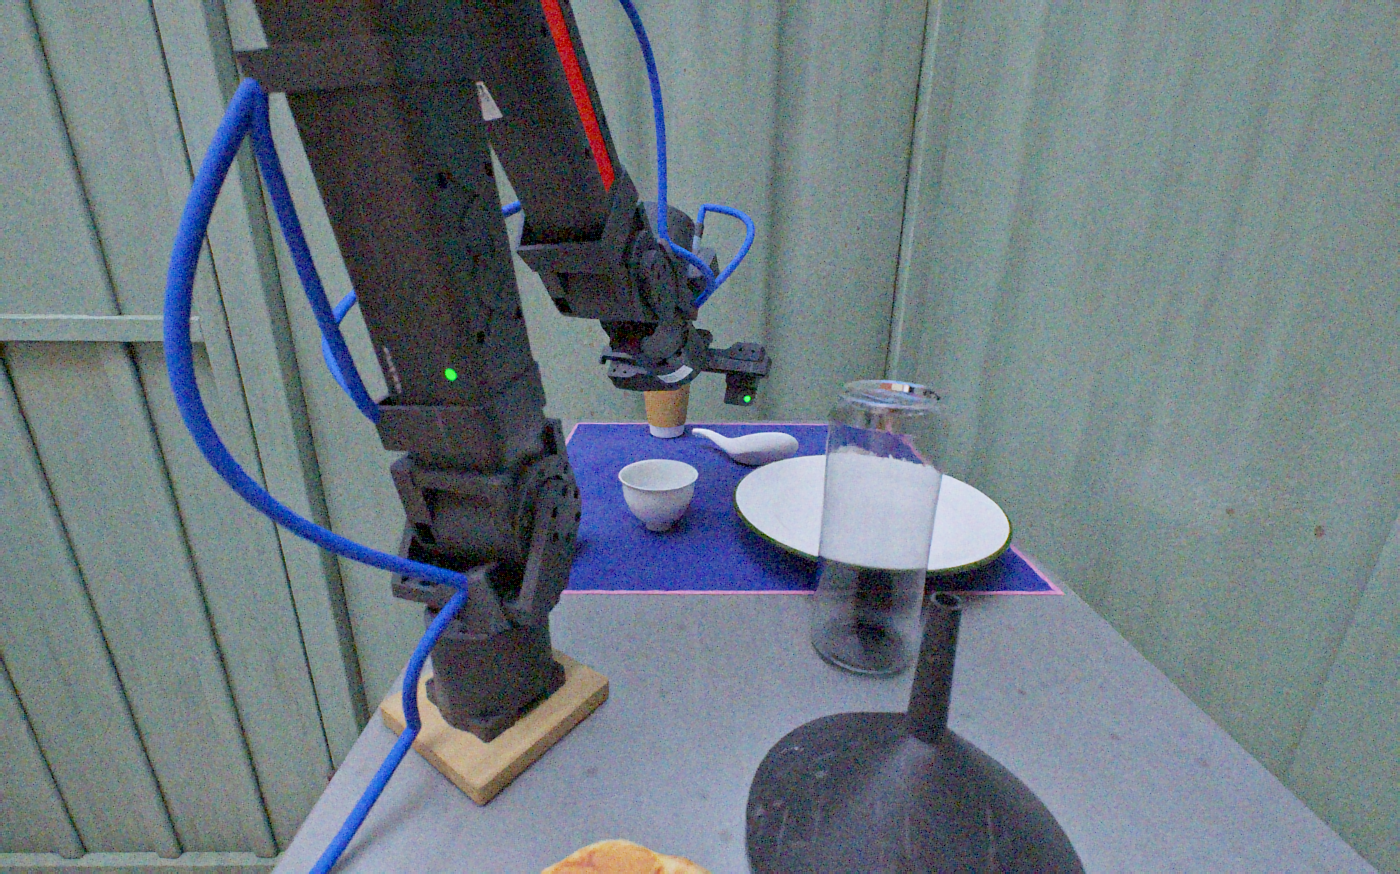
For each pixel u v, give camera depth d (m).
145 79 0.739
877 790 0.231
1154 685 0.356
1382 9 0.287
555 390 0.902
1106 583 0.472
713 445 0.749
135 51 0.729
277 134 0.786
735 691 0.348
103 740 1.100
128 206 0.809
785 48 0.780
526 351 0.277
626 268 0.377
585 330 0.873
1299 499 0.346
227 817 1.164
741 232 0.832
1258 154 0.349
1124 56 0.458
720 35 0.756
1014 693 0.349
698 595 0.440
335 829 0.266
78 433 0.911
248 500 0.212
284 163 0.797
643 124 0.807
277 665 1.051
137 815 1.159
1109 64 0.472
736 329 0.875
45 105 0.757
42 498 0.930
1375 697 0.288
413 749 0.307
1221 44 0.373
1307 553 0.341
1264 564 0.363
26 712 1.077
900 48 0.763
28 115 0.760
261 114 0.197
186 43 0.727
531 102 0.285
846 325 0.875
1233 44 0.365
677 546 0.507
